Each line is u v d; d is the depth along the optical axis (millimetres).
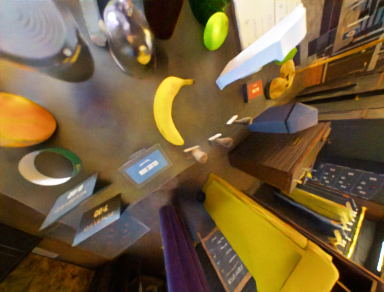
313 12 525
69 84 135
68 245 937
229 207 1135
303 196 1706
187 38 192
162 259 1658
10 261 637
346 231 1355
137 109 184
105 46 142
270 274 648
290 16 130
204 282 693
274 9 264
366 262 1103
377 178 1004
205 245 1711
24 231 760
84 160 165
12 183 131
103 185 188
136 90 176
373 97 1309
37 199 148
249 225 889
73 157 150
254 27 244
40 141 123
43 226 121
